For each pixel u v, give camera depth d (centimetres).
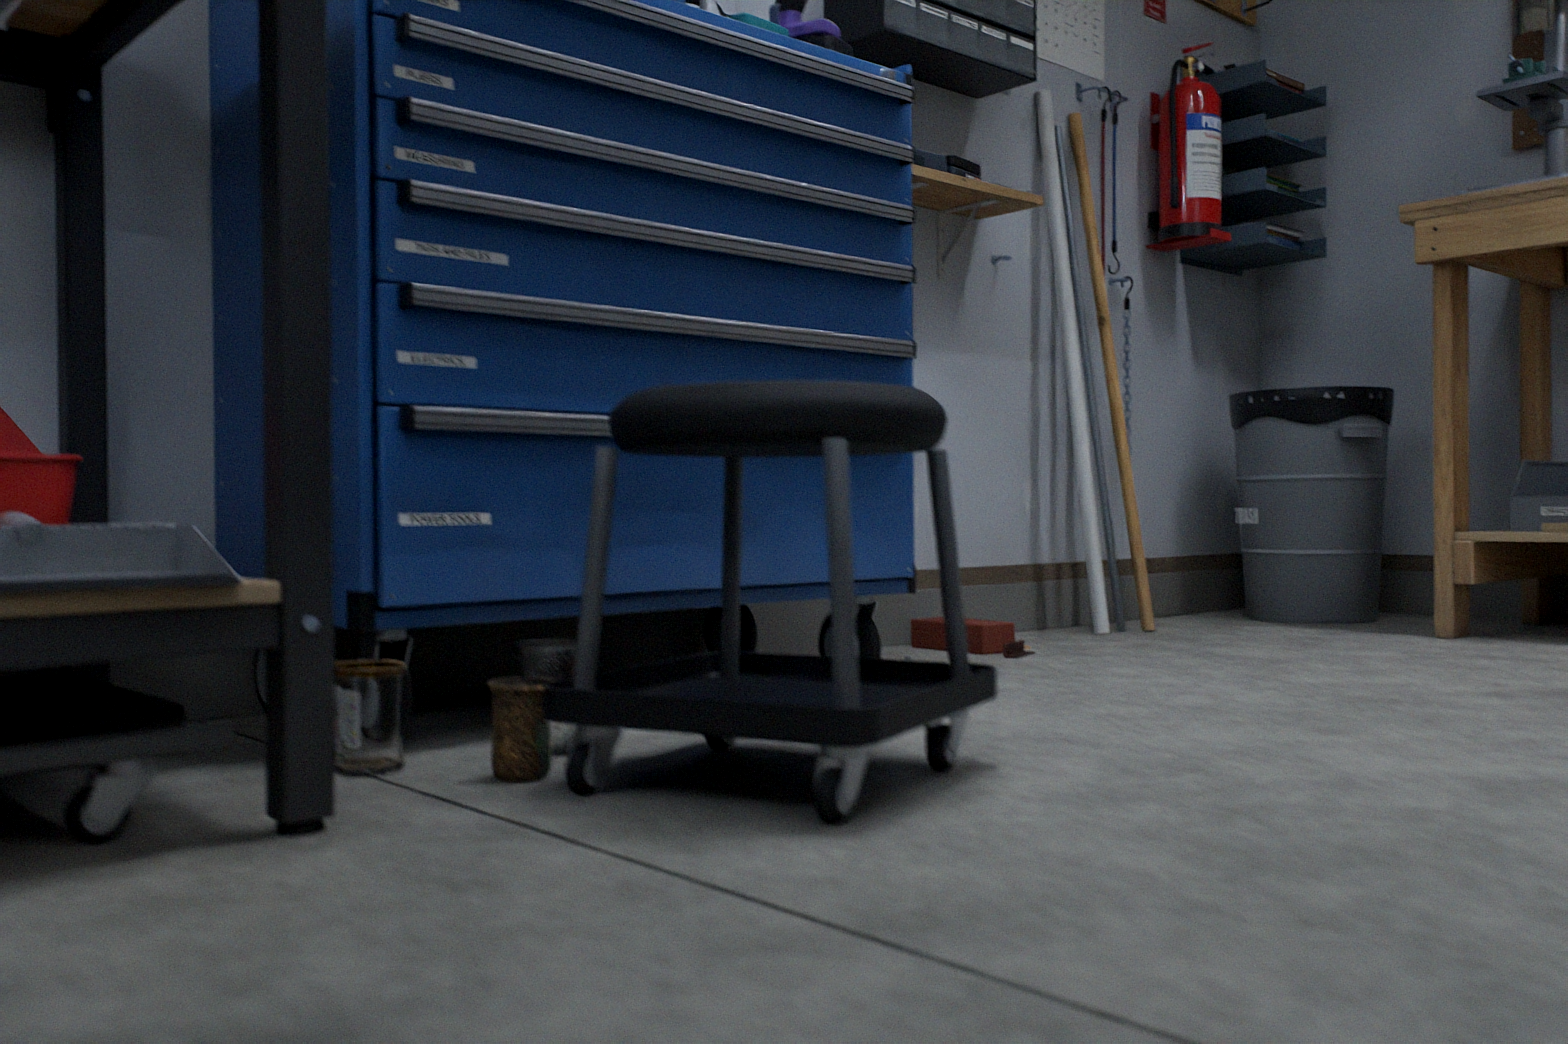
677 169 170.9
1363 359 349.4
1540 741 157.1
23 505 132.8
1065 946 84.8
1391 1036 70.4
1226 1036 70.4
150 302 176.3
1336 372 354.7
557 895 96.7
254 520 169.3
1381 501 316.7
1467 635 281.0
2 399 164.8
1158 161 336.7
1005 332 295.9
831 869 103.0
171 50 178.2
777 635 248.1
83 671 163.1
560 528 162.1
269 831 117.0
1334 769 141.0
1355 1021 72.4
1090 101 317.3
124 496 174.1
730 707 119.7
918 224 276.7
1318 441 310.5
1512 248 263.5
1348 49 351.9
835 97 193.5
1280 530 315.9
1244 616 335.3
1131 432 328.5
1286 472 314.1
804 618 252.8
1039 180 304.1
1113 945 84.9
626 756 150.8
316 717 115.6
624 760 148.4
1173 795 128.7
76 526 120.9
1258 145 335.1
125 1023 73.5
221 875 103.0
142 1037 71.5
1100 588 290.8
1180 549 343.4
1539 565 297.8
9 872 104.7
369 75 149.7
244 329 171.2
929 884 98.8
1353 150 351.0
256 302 168.1
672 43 173.7
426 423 147.5
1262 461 318.5
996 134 293.8
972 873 101.7
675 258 174.0
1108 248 322.2
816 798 116.2
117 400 173.6
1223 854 106.9
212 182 179.0
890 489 201.2
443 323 151.8
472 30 154.4
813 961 82.2
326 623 116.2
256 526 168.9
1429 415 337.2
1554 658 241.0
